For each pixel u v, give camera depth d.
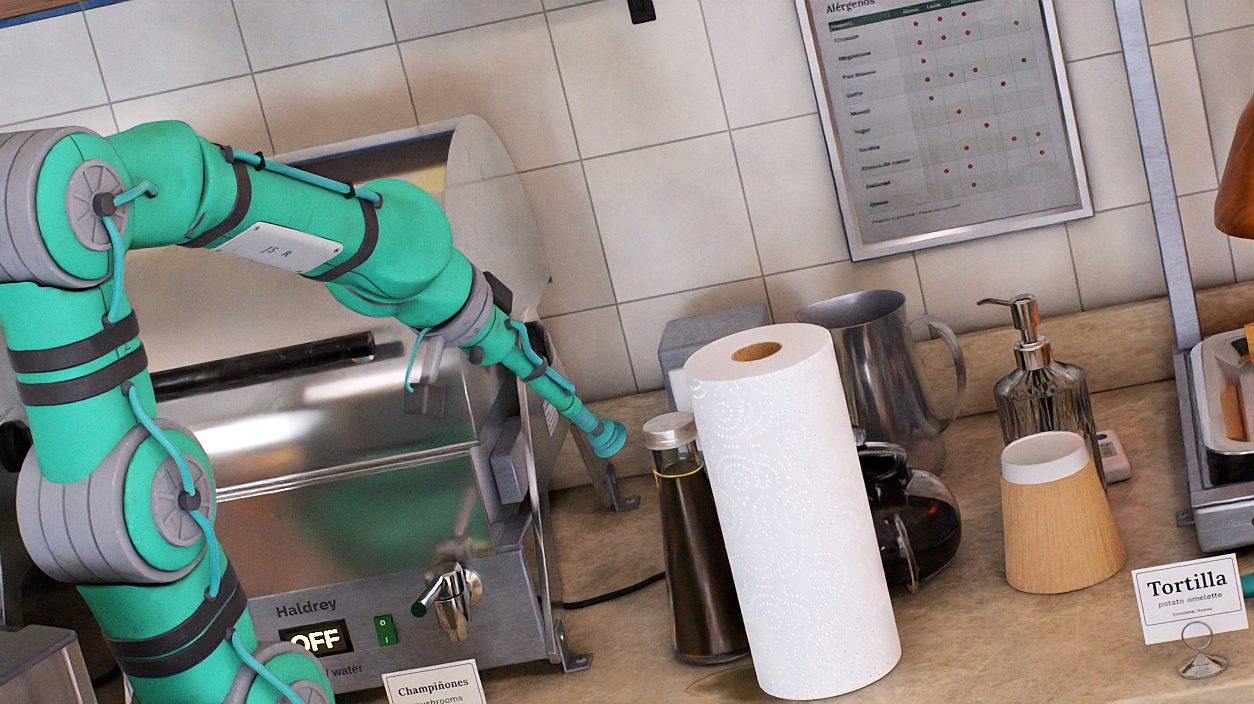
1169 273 2.893
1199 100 2.951
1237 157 2.645
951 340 2.855
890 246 3.022
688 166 3.035
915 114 2.984
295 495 2.648
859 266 3.048
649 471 3.116
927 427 2.898
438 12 3.013
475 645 2.699
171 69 3.066
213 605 2.100
